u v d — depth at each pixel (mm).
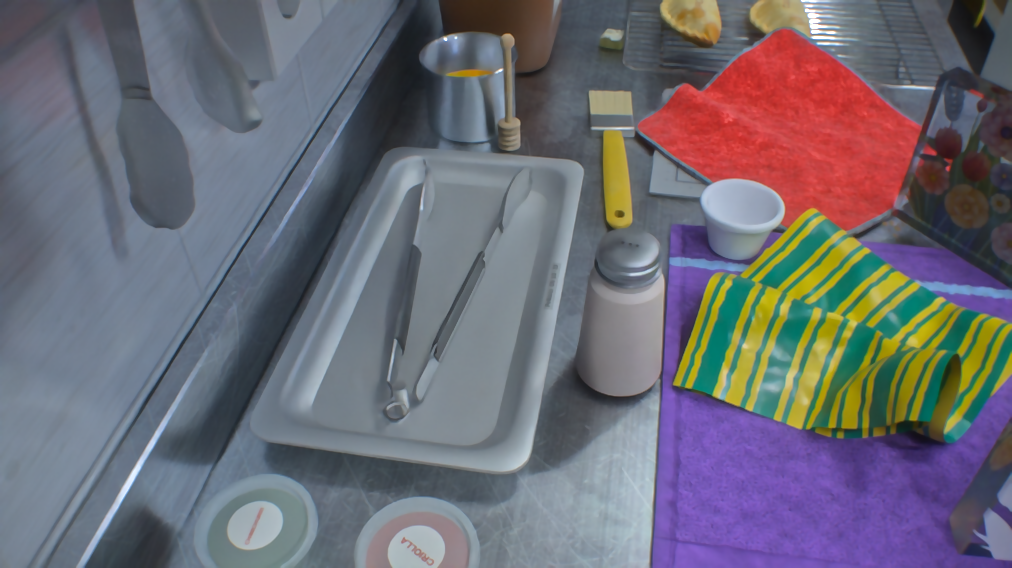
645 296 491
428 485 496
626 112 788
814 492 480
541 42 844
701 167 720
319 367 562
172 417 453
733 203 649
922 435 508
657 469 500
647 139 758
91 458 421
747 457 499
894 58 881
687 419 522
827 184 702
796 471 491
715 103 768
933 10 970
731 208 651
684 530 464
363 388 550
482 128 762
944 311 566
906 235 659
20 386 364
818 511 470
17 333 359
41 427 381
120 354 438
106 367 427
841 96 789
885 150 742
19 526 371
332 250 661
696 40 837
